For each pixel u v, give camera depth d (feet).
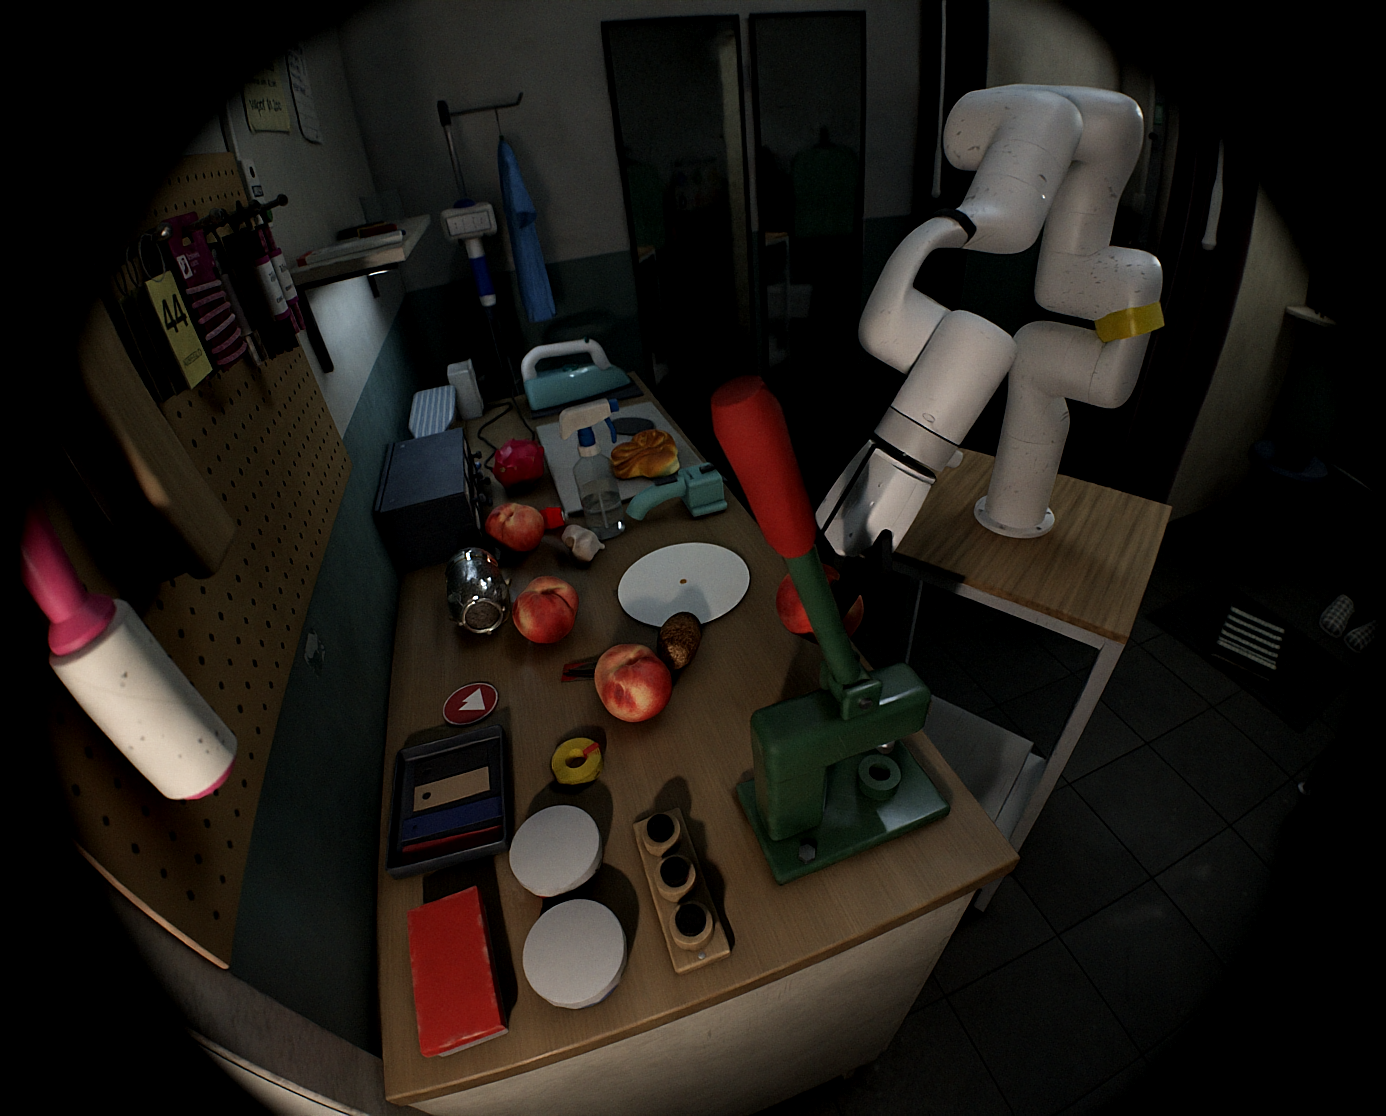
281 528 1.800
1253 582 6.652
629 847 1.900
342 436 2.833
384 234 2.805
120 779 0.865
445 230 4.412
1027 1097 3.221
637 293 6.834
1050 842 4.561
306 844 1.523
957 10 5.409
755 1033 1.971
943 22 5.389
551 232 6.165
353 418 3.092
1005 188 1.739
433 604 2.999
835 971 1.813
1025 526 3.011
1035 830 4.659
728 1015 1.730
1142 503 3.160
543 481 3.948
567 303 6.644
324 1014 1.304
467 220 4.403
